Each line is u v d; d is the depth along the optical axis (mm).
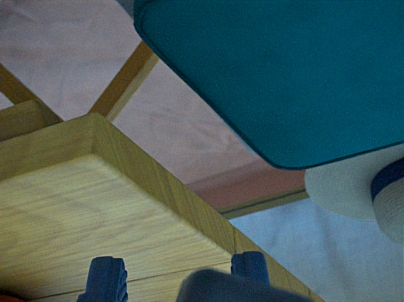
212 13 491
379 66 554
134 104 1461
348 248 1524
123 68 979
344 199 1103
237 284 92
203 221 299
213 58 538
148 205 264
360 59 545
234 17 495
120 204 262
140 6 485
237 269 213
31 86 1384
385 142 672
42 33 1236
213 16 493
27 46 1267
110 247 302
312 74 560
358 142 668
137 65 969
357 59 545
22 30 1225
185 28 505
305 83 571
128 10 532
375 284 1454
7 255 307
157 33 510
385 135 658
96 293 202
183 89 1417
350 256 1514
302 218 1618
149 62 969
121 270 218
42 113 296
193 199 295
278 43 522
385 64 552
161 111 1490
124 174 244
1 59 1298
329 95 589
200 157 1681
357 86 578
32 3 1162
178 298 100
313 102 598
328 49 531
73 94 1417
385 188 986
